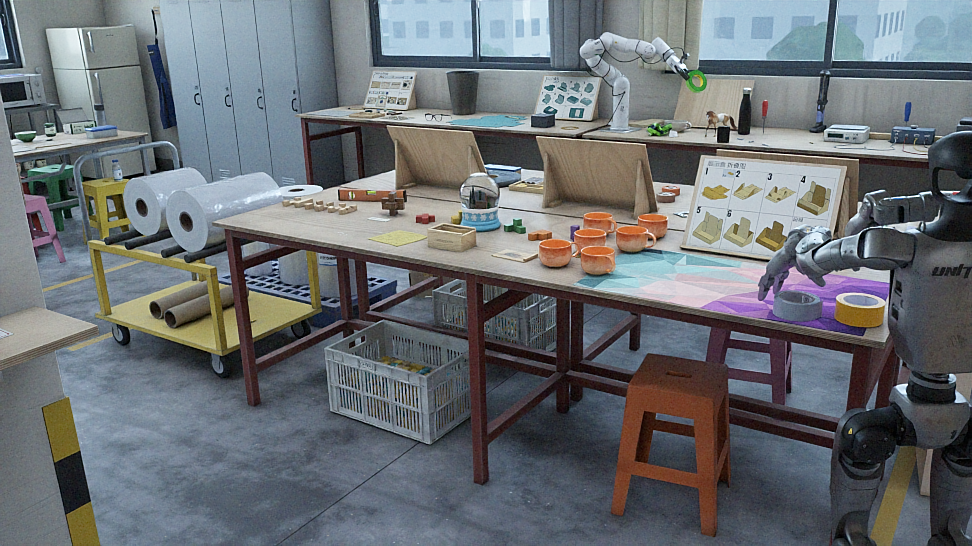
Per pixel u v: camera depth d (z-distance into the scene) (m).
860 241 1.704
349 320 3.858
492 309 2.705
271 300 4.178
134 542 2.588
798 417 2.889
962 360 1.665
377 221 3.133
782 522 2.590
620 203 3.211
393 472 2.931
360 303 3.948
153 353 4.008
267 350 4.003
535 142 5.998
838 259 1.720
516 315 3.657
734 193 2.626
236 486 2.874
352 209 3.289
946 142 1.588
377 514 2.693
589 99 5.499
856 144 4.391
